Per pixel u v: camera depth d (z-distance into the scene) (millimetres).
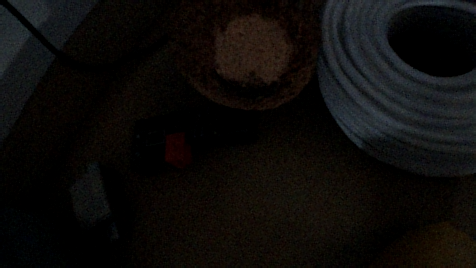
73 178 281
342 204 187
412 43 207
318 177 199
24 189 269
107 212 214
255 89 142
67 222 252
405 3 167
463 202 157
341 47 168
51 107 262
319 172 200
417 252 113
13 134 239
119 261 229
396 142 146
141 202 241
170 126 228
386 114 144
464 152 124
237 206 212
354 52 161
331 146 204
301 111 221
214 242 208
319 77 191
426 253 109
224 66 136
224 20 126
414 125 139
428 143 133
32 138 256
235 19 126
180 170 239
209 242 209
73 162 289
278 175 210
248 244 199
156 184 242
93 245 243
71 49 252
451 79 137
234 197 215
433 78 141
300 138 214
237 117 211
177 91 269
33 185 278
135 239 231
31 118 247
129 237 233
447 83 135
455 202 159
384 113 145
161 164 247
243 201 212
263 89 142
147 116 272
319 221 189
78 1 250
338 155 200
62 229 234
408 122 141
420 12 171
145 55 304
